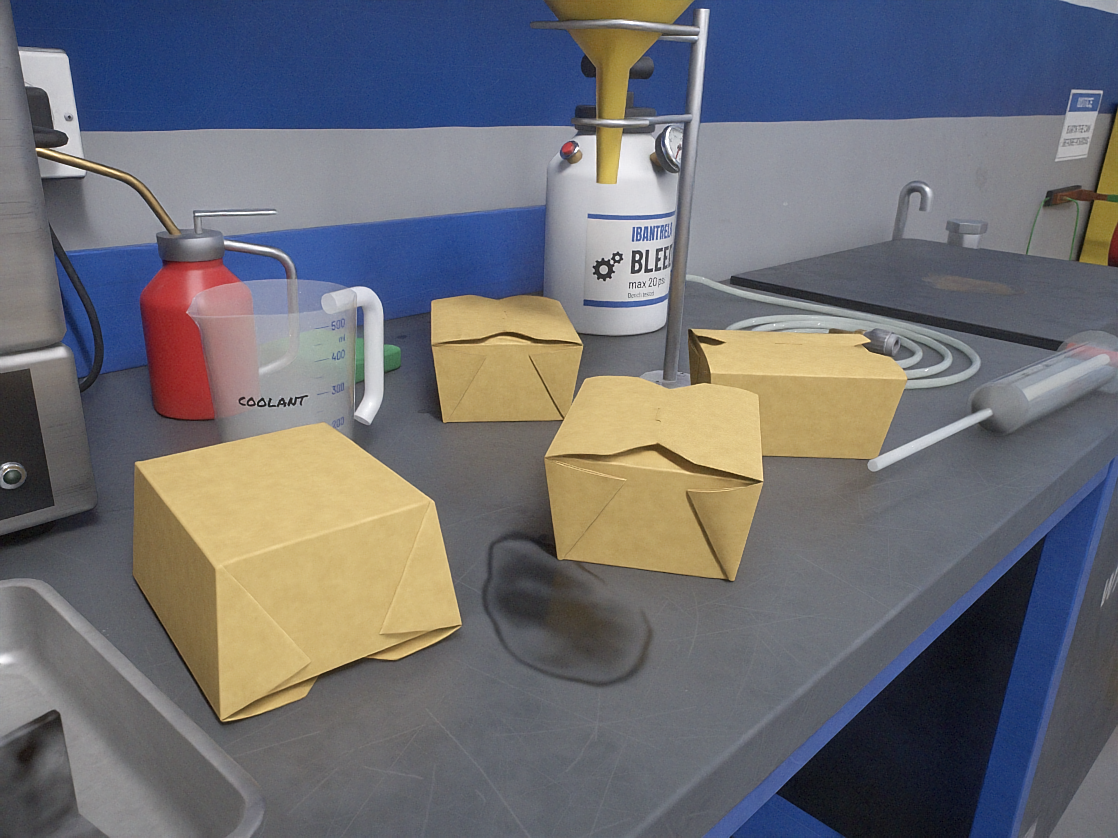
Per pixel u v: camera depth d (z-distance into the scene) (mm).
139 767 321
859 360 617
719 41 1231
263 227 828
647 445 470
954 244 1644
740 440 474
